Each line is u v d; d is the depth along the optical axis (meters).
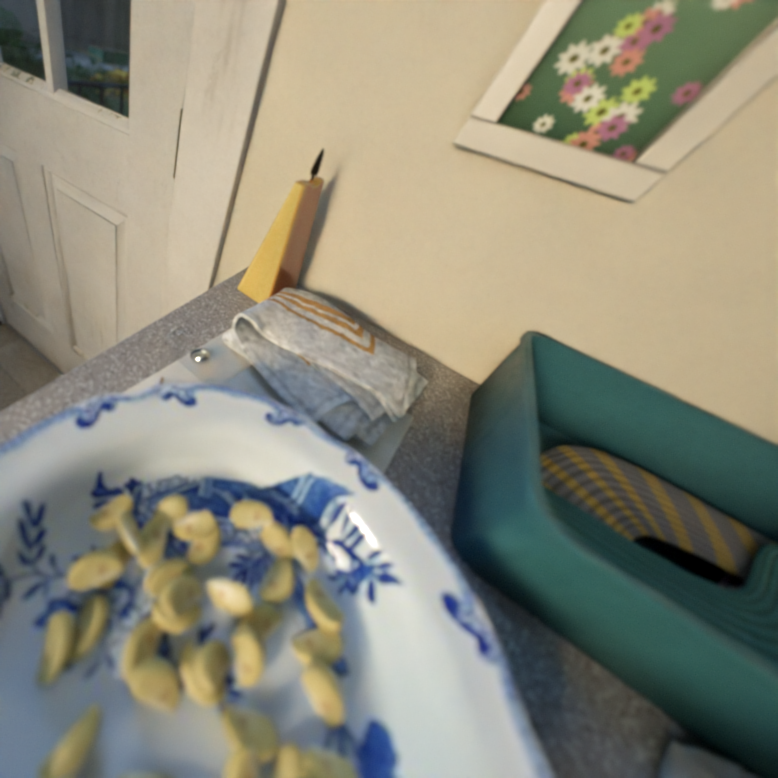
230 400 0.237
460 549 0.240
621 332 0.306
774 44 0.195
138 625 0.168
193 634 0.176
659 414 0.304
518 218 0.311
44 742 0.141
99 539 0.198
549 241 0.306
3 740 0.140
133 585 0.185
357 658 0.182
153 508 0.216
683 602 0.216
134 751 0.144
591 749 0.183
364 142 0.356
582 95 0.251
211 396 0.236
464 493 0.267
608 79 0.241
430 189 0.341
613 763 0.181
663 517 0.275
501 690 0.149
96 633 0.161
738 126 0.224
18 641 0.161
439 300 0.386
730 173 0.234
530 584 0.207
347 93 0.344
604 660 0.204
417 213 0.358
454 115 0.304
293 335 0.349
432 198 0.343
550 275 0.317
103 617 0.166
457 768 0.138
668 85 0.228
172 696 0.154
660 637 0.172
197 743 0.149
